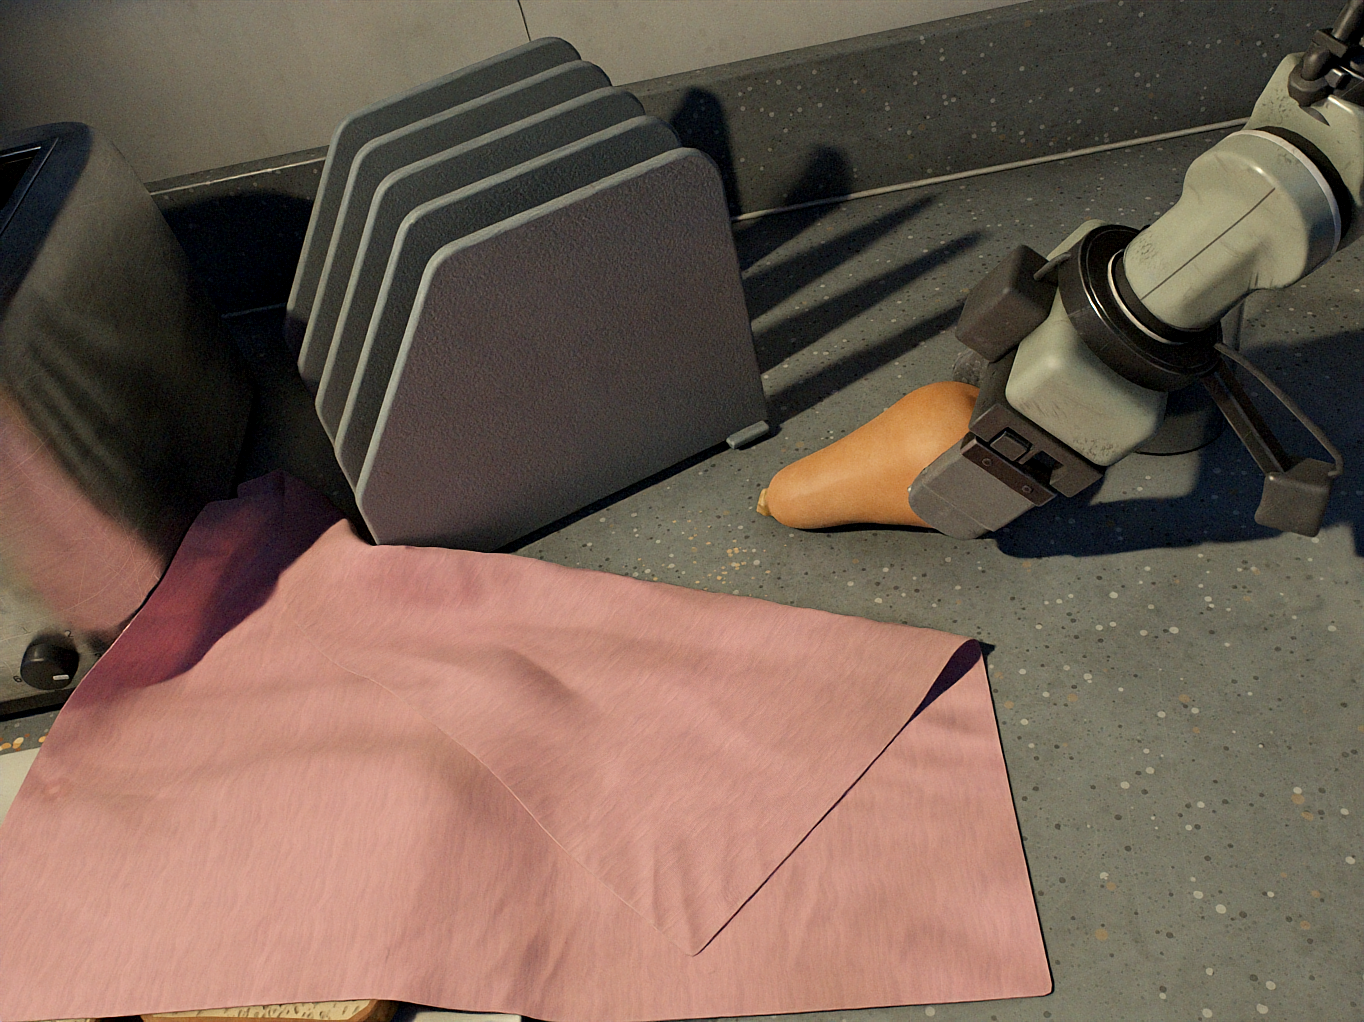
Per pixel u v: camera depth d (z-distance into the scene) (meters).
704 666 0.554
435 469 0.585
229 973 0.462
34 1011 0.466
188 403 0.665
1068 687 0.513
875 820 0.485
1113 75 0.768
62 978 0.474
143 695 0.598
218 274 0.840
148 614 0.599
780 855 0.480
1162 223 0.450
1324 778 0.463
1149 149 0.791
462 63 0.773
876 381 0.678
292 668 0.605
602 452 0.624
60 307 0.564
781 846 0.483
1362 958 0.415
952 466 0.512
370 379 0.592
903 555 0.583
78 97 0.778
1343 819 0.450
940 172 0.808
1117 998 0.421
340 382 0.634
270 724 0.566
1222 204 0.424
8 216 0.592
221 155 0.808
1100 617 0.536
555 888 0.486
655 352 0.603
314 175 0.793
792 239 0.796
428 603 0.608
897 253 0.762
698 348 0.613
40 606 0.568
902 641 0.532
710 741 0.524
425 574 0.599
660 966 0.458
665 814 0.503
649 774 0.518
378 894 0.473
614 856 0.493
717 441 0.654
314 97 0.784
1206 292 0.442
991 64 0.760
